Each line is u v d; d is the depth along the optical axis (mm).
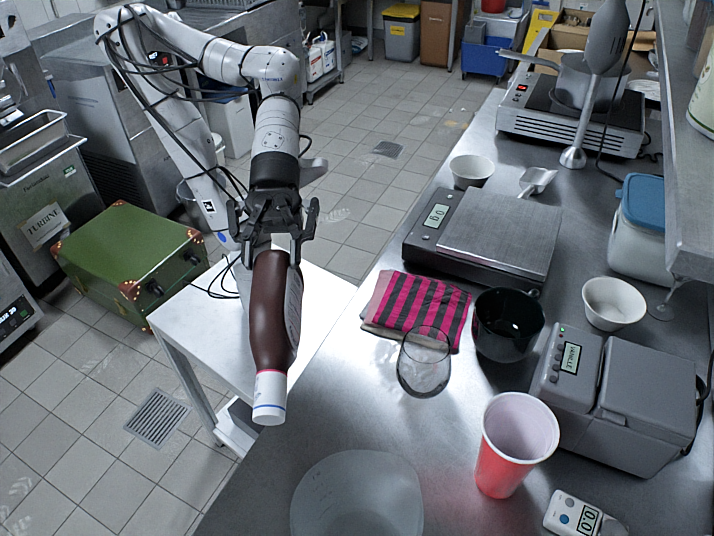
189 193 2576
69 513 1477
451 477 679
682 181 422
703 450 680
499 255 919
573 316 894
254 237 676
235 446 1514
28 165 1779
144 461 1618
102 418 1747
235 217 666
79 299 2224
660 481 651
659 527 604
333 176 2934
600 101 1295
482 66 3861
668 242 389
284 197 678
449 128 3355
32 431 1704
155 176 2368
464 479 675
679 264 365
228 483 683
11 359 1962
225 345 1107
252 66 729
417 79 4049
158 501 1512
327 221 2600
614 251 960
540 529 616
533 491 656
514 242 946
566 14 2137
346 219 2607
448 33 4008
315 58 3676
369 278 991
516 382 793
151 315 1184
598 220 1108
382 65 4327
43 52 2094
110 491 1536
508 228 979
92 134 2274
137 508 1494
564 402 623
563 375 634
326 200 2747
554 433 563
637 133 1235
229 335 1129
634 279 959
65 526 1445
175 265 2024
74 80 2064
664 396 594
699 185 417
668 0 952
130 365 1929
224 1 2784
